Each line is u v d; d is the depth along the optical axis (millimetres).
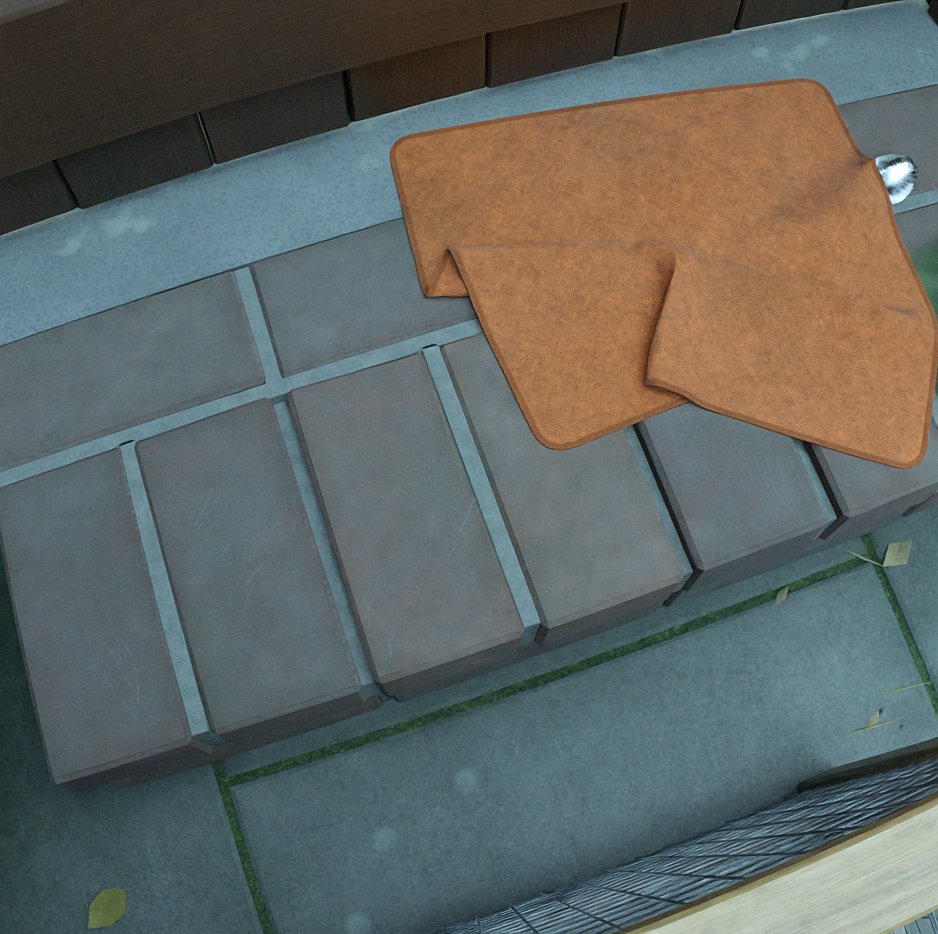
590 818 789
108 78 640
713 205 794
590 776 801
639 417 731
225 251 783
